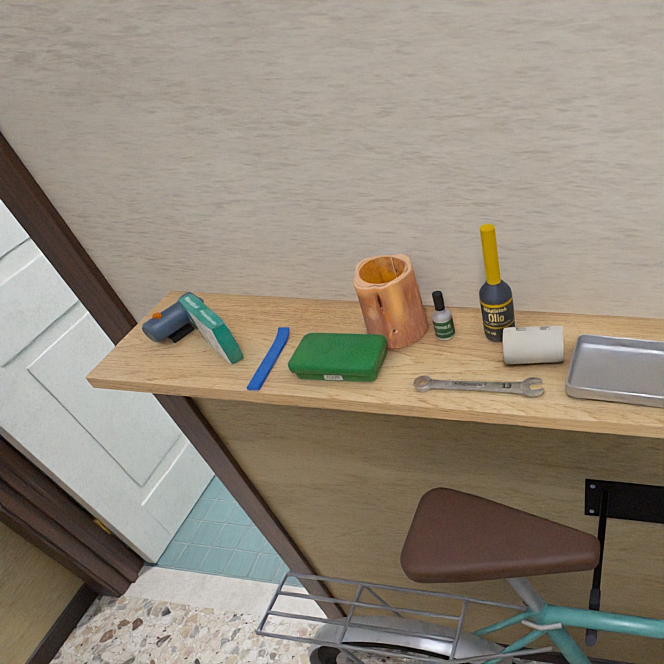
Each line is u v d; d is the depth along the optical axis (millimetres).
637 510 1119
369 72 606
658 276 732
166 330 781
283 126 666
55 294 1682
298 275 828
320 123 656
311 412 1068
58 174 767
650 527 1167
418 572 722
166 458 2163
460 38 569
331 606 1767
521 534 746
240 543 2190
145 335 817
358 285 702
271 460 1217
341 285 829
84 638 1967
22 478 1680
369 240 763
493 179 672
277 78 627
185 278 869
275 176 716
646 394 655
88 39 629
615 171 641
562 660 1789
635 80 571
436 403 693
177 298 876
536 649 946
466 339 771
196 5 586
